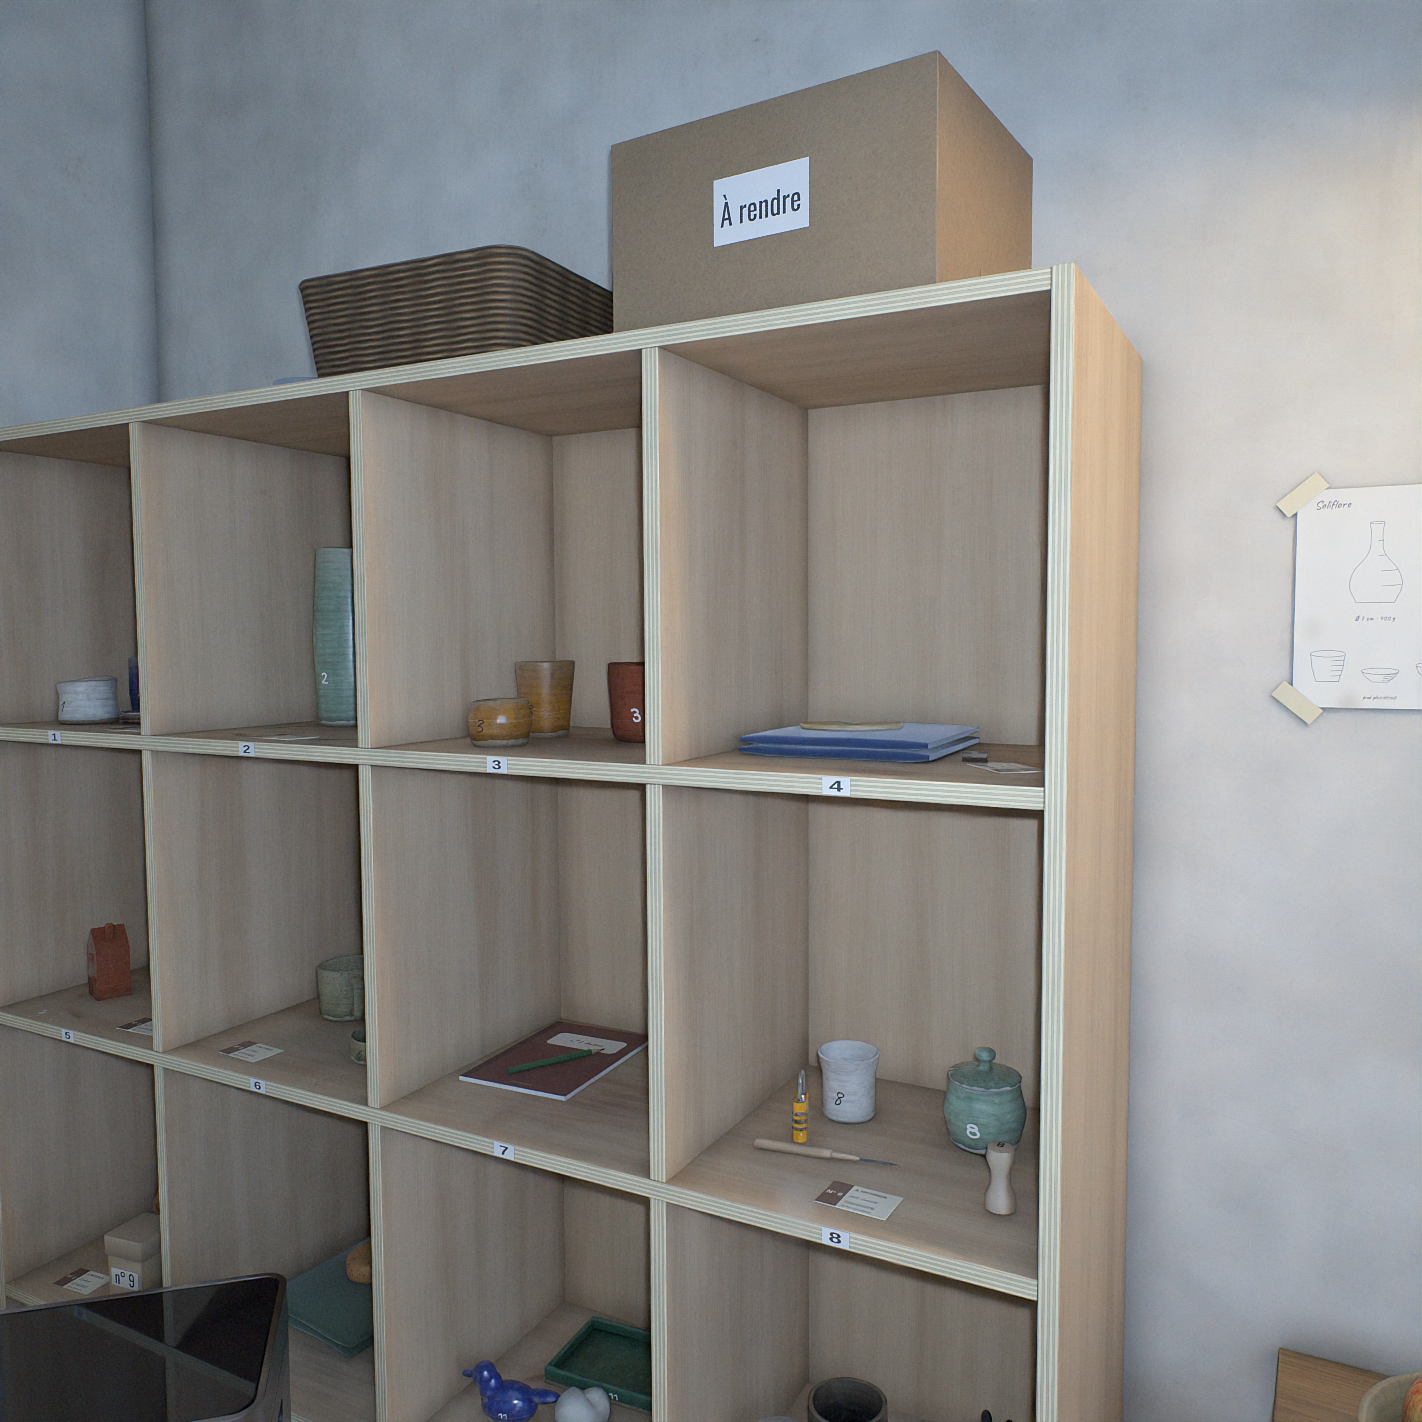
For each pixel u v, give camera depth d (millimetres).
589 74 1468
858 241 991
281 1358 1228
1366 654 1094
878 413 1304
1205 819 1175
